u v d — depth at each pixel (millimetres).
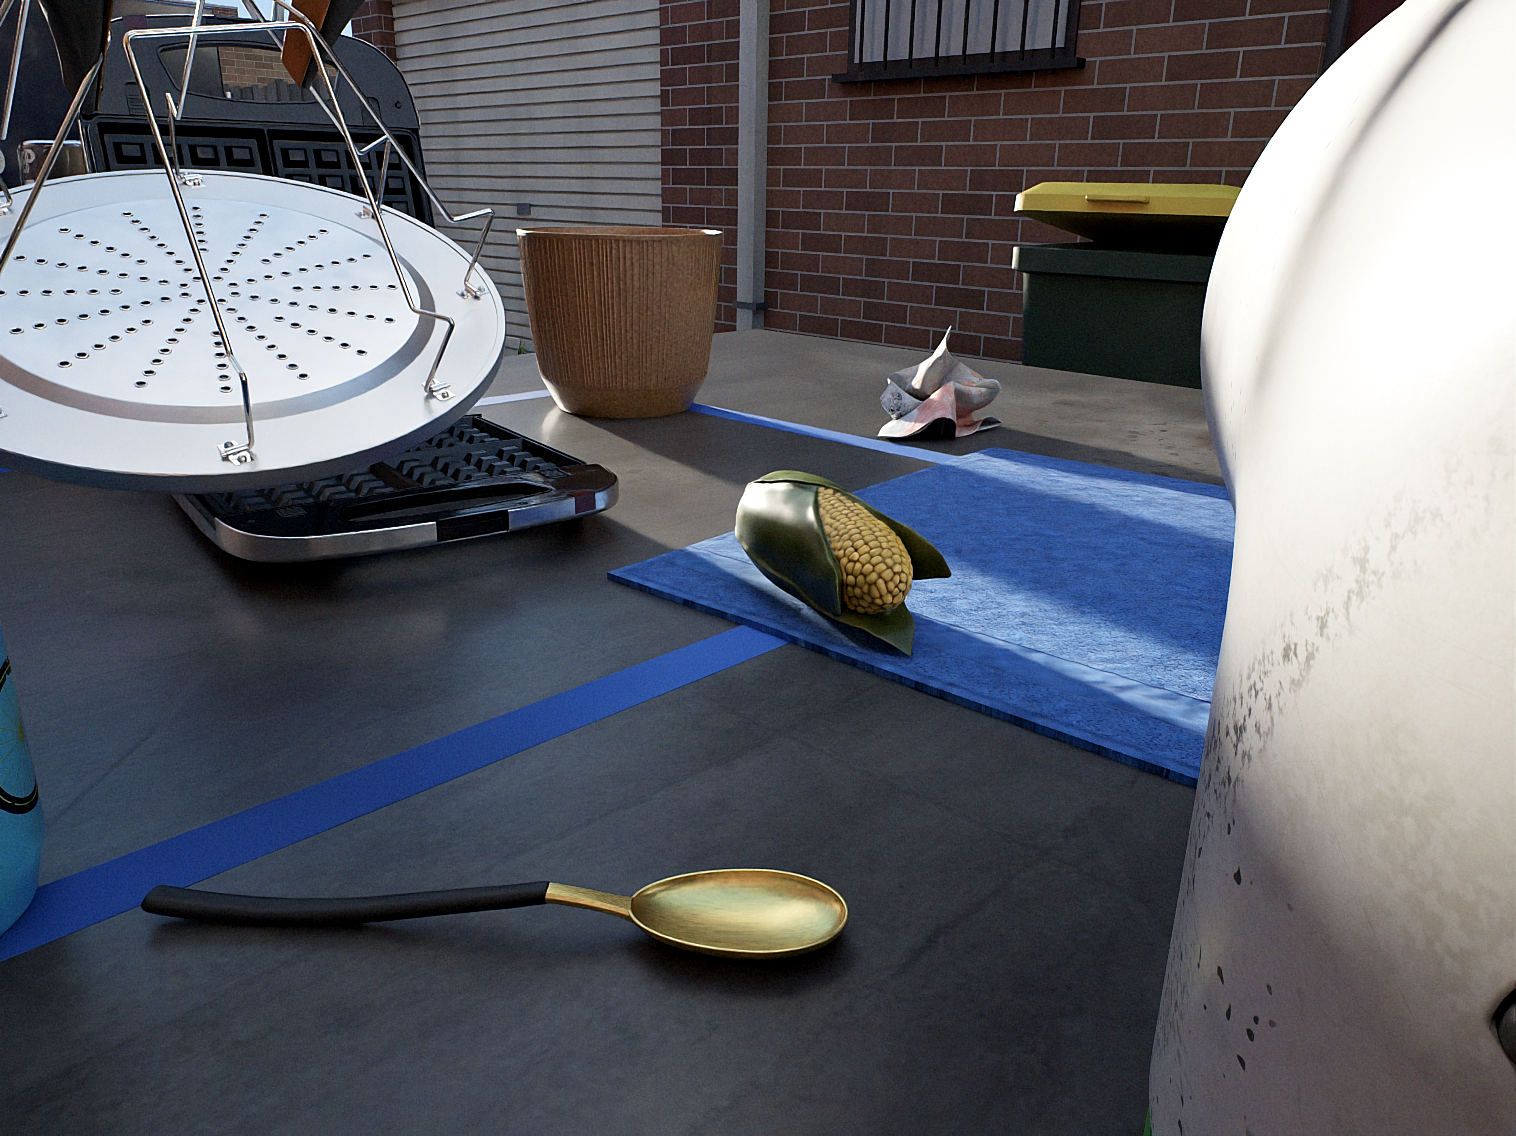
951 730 445
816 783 403
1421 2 142
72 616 542
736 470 845
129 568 609
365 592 581
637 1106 261
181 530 676
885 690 479
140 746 420
